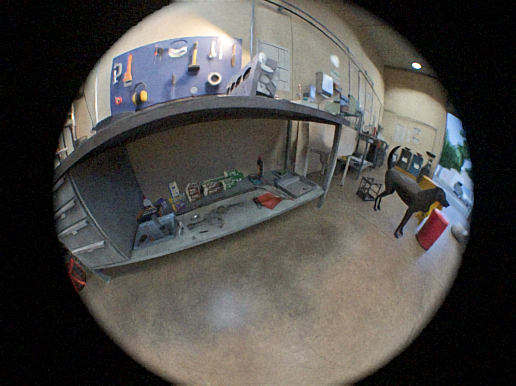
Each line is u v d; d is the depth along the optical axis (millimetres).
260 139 1257
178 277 564
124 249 370
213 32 384
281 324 388
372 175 2140
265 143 1312
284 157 1552
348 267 629
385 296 346
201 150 1003
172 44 295
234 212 837
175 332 253
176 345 184
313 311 430
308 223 1031
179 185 1035
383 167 2956
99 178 262
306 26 532
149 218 661
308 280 604
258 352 249
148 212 676
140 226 606
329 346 223
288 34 604
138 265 528
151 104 534
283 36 615
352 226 956
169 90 559
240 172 1258
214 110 558
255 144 1259
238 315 430
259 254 786
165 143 786
